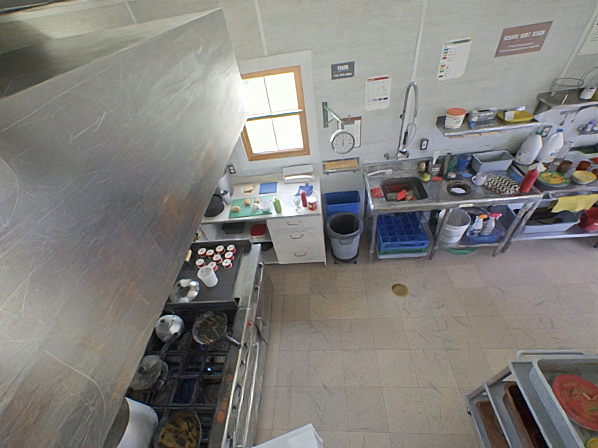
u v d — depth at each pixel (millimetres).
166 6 1925
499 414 1515
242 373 1746
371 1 1861
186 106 858
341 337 2495
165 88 749
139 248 604
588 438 1151
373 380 2203
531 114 2233
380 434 1948
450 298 2614
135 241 593
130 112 605
